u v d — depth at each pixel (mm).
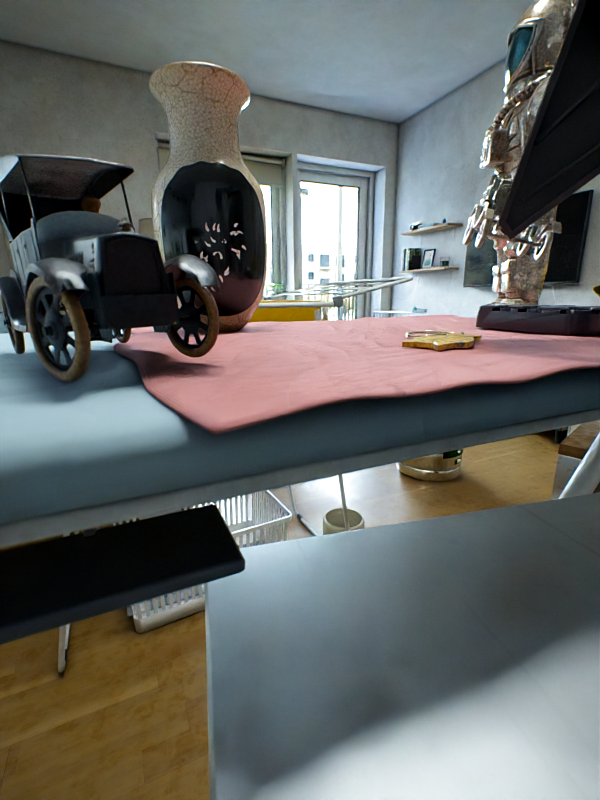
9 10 2520
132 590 127
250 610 171
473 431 157
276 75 3226
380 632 159
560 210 2731
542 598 177
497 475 2121
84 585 129
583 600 176
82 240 155
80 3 2455
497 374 150
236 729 125
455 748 119
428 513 1755
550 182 197
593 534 223
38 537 106
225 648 153
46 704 953
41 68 2915
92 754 848
